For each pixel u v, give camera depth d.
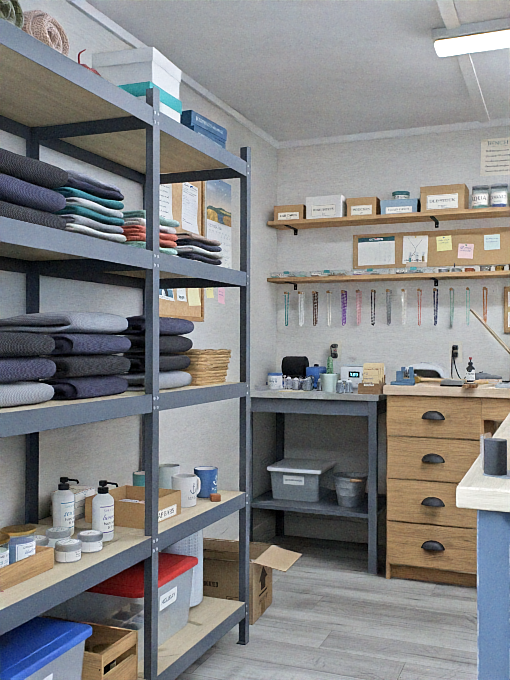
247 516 2.756
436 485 3.408
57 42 1.786
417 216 3.849
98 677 1.957
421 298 4.028
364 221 4.011
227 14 2.648
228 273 2.594
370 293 4.114
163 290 3.066
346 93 3.475
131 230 2.212
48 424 1.682
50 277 2.404
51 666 2.011
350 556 3.877
